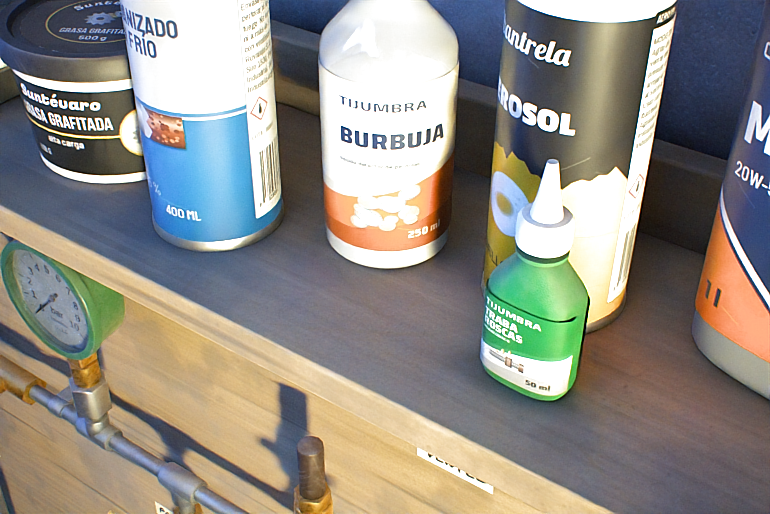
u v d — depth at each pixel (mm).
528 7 357
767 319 379
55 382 975
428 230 457
